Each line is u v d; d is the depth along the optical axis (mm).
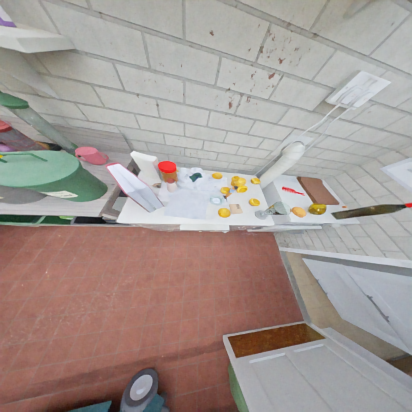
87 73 341
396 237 614
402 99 409
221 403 706
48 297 813
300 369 641
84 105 424
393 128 518
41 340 710
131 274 972
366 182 736
